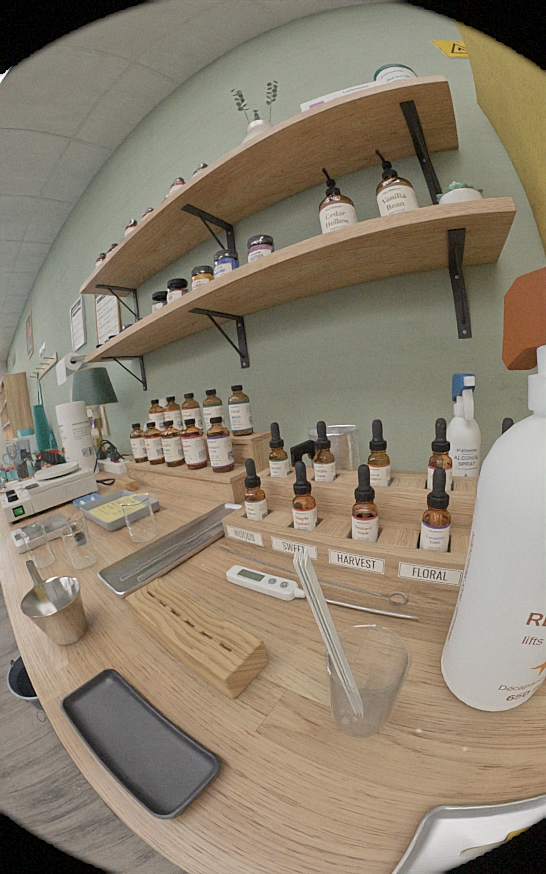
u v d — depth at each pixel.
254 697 0.159
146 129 0.784
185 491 0.616
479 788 0.053
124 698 0.148
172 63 0.454
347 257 0.416
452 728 0.103
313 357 0.665
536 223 0.305
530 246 0.335
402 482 0.346
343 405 0.653
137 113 0.730
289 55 0.374
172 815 0.060
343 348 0.618
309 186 0.532
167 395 1.025
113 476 0.866
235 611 0.256
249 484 0.385
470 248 0.347
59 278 1.569
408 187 0.350
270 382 0.752
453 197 0.295
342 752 0.109
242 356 0.767
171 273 0.874
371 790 0.078
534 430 0.098
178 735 0.121
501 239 0.294
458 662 0.126
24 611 0.179
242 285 0.510
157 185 0.821
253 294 0.572
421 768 0.083
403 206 0.359
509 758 0.062
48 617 0.178
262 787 0.089
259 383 0.773
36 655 0.173
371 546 0.283
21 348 2.841
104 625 0.231
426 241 0.344
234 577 0.297
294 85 0.432
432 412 0.542
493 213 0.232
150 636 0.222
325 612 0.115
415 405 0.559
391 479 0.373
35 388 2.505
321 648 0.200
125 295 1.042
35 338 2.219
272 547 0.355
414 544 0.271
